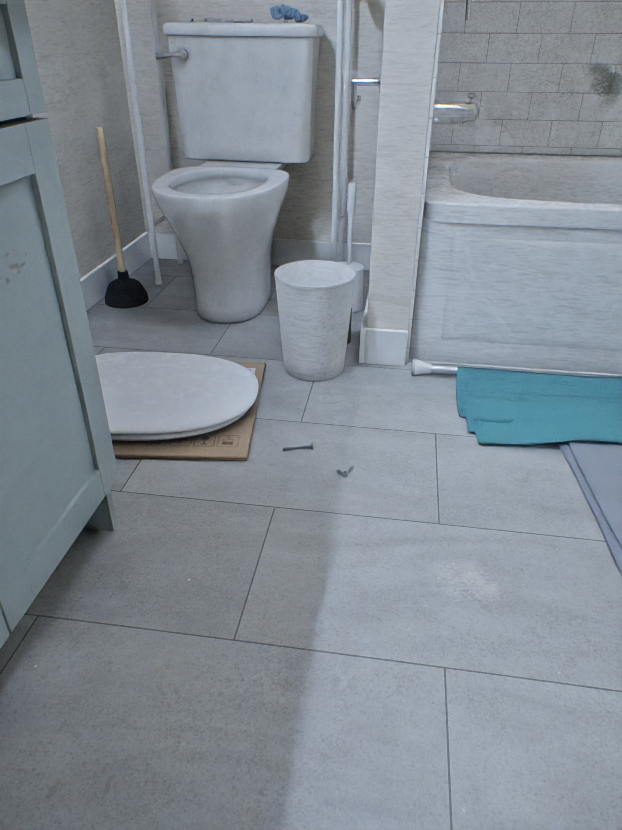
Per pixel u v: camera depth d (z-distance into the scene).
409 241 1.514
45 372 0.829
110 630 0.930
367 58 2.006
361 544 1.090
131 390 1.424
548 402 1.466
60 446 0.883
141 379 1.470
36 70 0.744
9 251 0.733
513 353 1.650
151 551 1.071
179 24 1.834
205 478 1.247
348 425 1.420
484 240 1.509
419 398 1.528
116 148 2.119
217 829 0.701
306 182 2.230
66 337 0.873
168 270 2.328
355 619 0.951
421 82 1.337
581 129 2.015
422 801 0.728
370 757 0.771
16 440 0.777
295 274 1.610
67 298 0.853
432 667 0.881
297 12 1.858
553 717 0.819
